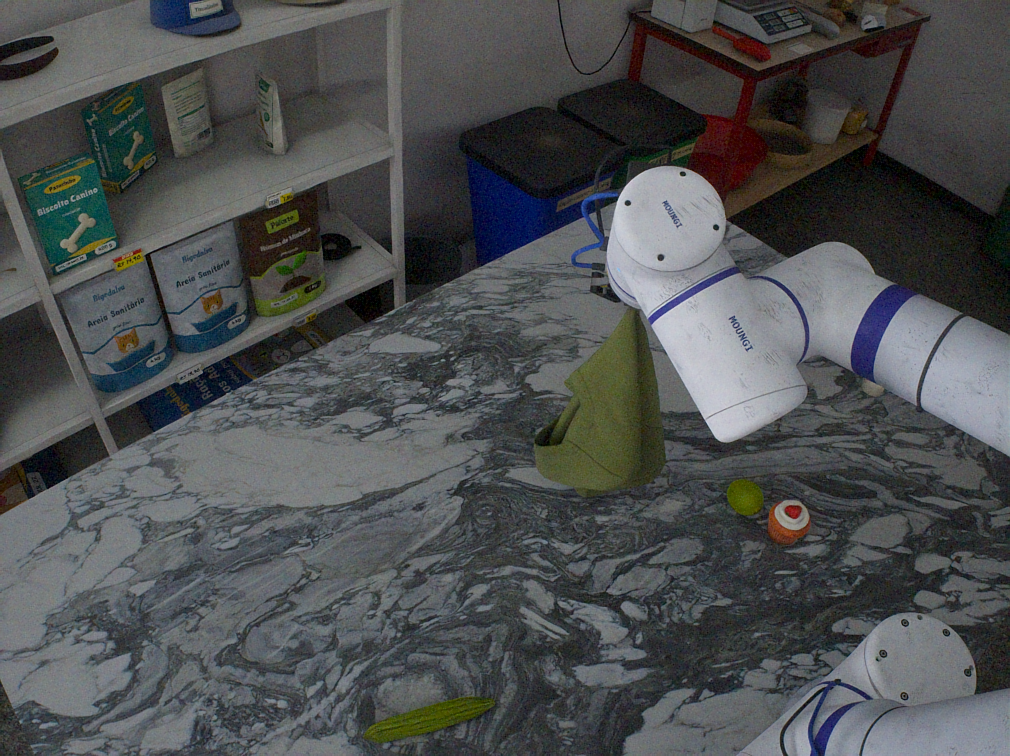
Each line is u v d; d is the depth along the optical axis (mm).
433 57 2325
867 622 1231
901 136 3654
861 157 3870
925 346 664
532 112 2567
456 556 1286
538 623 1210
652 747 1077
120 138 1641
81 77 1306
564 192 2297
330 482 1373
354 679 1125
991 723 574
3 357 1836
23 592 1165
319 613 1196
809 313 729
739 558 1312
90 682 1075
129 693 1072
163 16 1445
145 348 1769
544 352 1636
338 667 1136
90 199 1450
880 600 1261
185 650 1131
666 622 1222
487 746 1067
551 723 1097
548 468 1260
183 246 1728
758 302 715
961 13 3117
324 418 1475
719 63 2591
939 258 3279
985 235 3460
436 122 2498
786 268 760
